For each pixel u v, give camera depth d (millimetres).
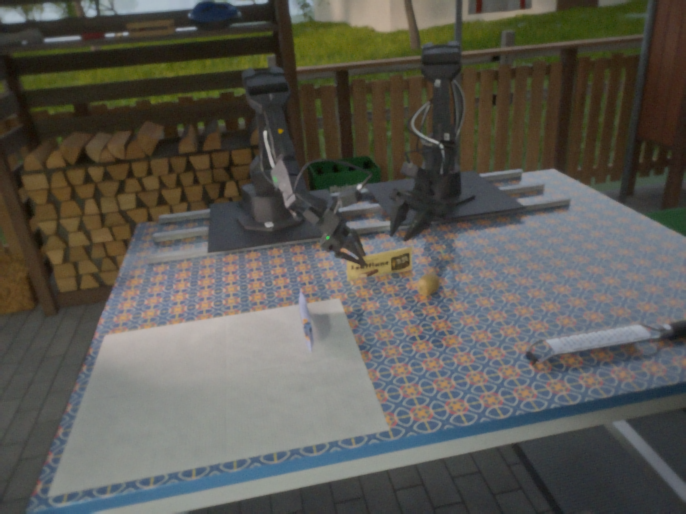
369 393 936
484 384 938
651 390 905
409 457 875
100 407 950
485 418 865
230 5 2778
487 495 1792
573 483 1805
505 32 5216
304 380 979
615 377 932
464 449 891
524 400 896
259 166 1540
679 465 1841
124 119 3209
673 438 1949
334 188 3305
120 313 1239
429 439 853
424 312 1157
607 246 1378
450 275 1297
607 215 1554
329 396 936
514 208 1576
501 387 928
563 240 1426
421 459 882
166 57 3119
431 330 1095
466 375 963
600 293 1179
